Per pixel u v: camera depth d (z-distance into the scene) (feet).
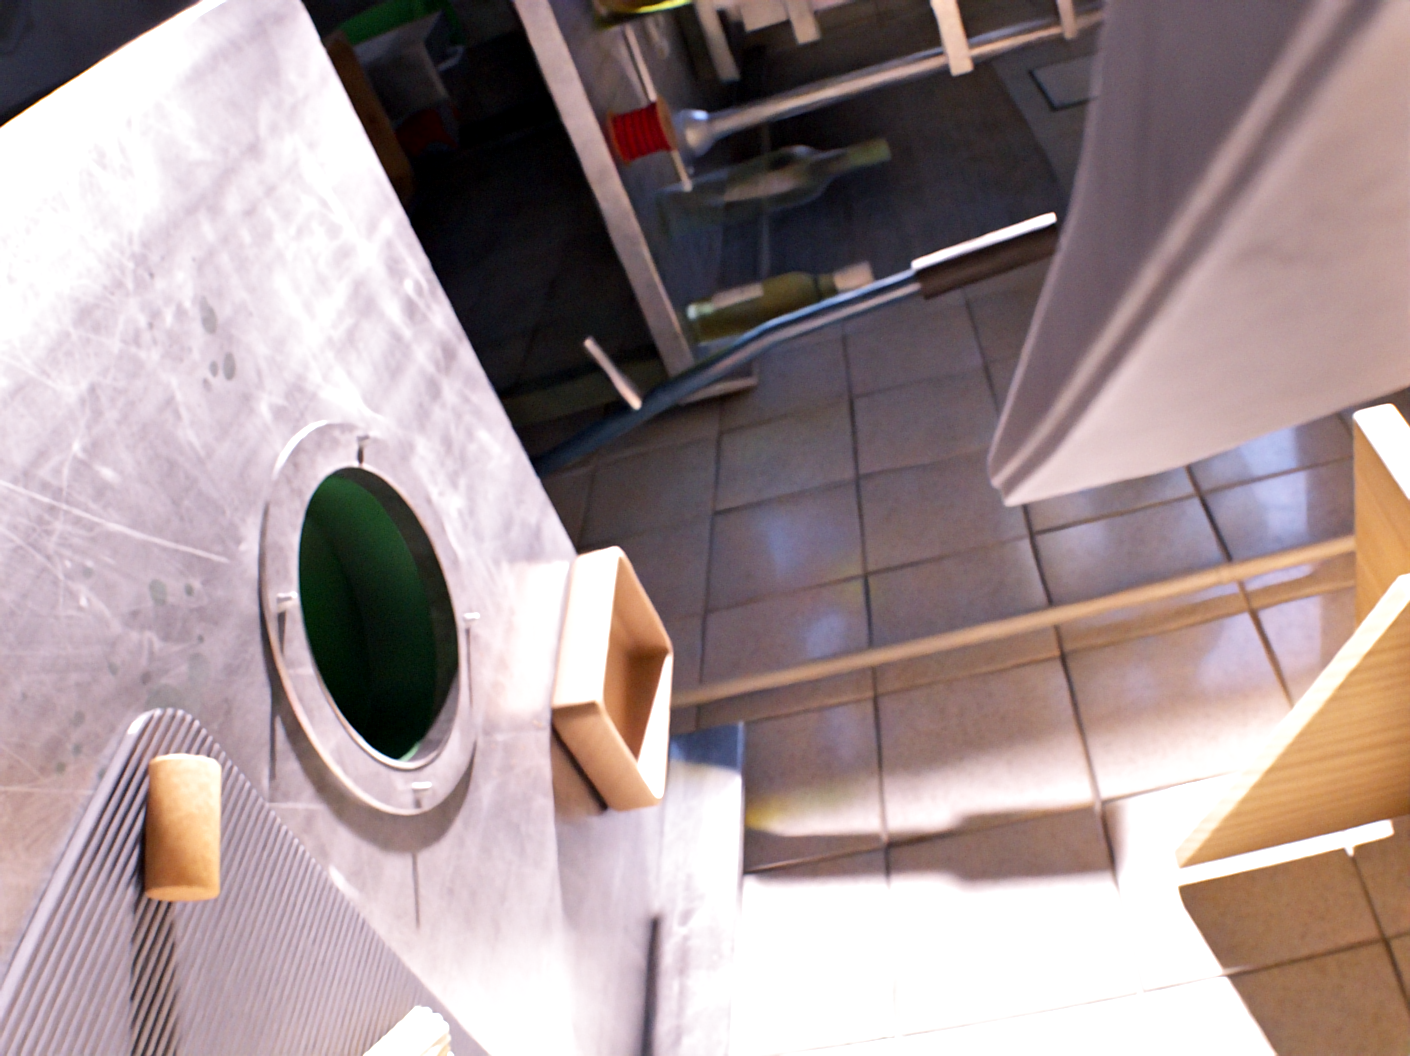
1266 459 3.347
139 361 1.400
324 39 5.509
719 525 4.000
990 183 5.387
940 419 4.055
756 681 3.244
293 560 1.627
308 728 1.573
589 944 2.297
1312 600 2.884
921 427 4.056
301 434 1.726
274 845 1.421
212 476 1.502
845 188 5.881
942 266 3.181
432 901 1.779
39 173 1.271
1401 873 2.239
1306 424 3.404
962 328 4.477
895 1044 2.364
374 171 2.168
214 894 1.190
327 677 1.963
